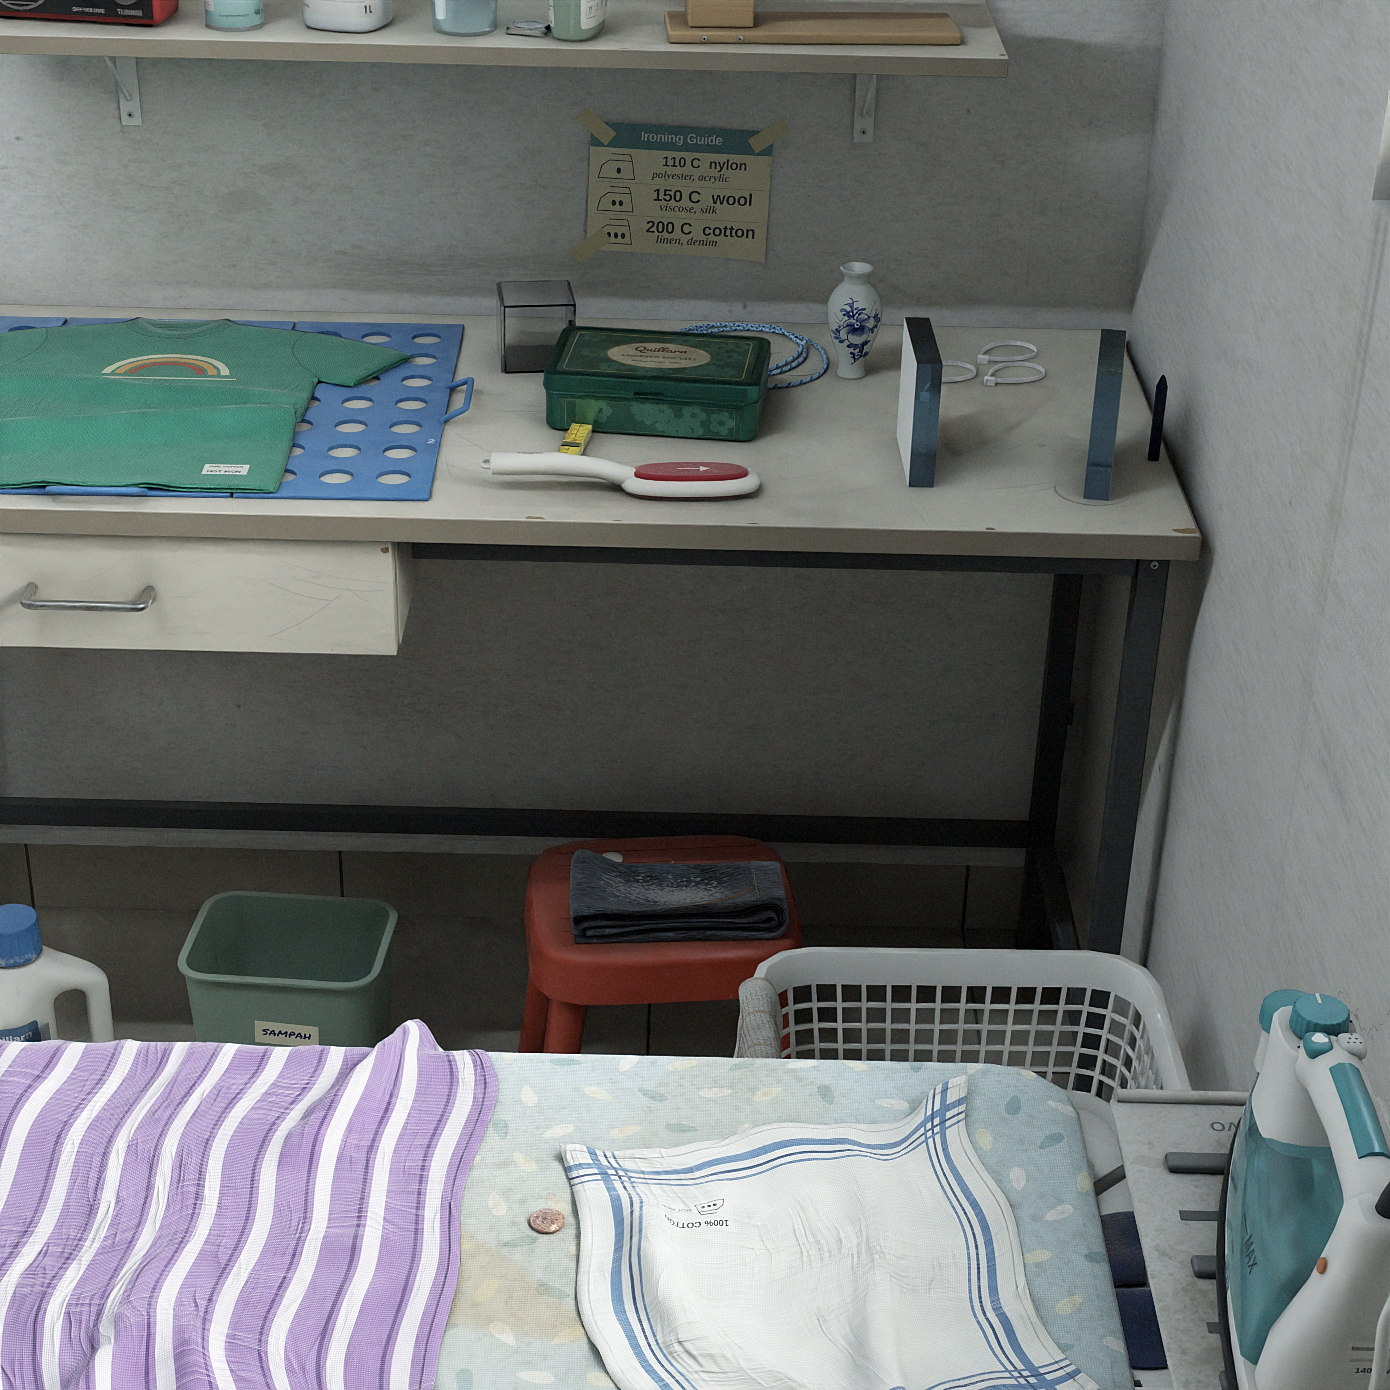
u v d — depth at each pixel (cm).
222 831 315.6
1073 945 283.9
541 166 273.4
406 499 235.3
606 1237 136.1
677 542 233.1
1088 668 303.0
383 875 317.4
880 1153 142.8
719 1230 136.3
